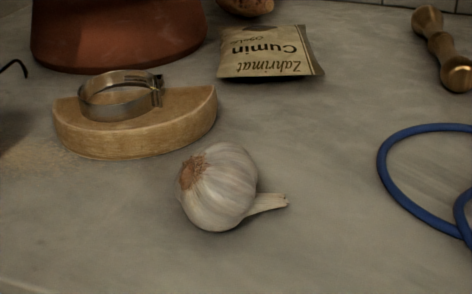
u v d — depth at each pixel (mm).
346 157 438
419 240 350
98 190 411
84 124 444
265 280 327
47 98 552
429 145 449
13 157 457
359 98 526
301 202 390
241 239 359
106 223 378
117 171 432
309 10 766
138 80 489
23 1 1008
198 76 582
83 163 444
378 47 639
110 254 350
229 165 339
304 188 404
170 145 447
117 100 472
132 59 589
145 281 329
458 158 431
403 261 335
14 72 617
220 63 564
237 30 619
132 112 442
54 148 467
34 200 403
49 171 436
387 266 332
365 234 358
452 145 448
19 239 365
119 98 475
